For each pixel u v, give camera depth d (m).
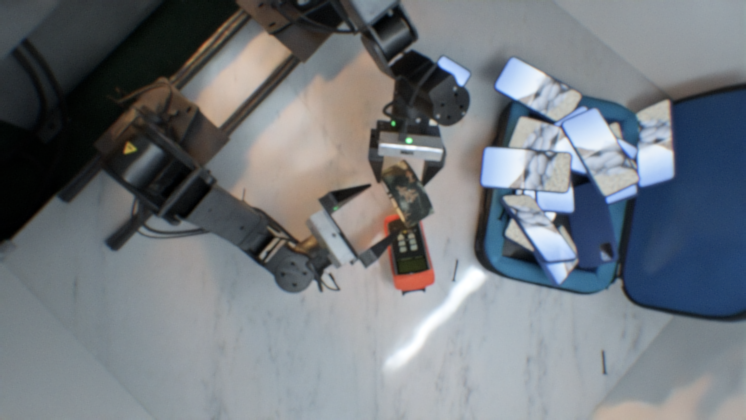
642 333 0.977
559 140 0.897
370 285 0.998
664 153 0.877
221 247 1.013
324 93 1.047
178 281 1.007
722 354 0.784
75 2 1.696
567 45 1.049
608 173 0.859
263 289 1.001
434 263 1.001
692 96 0.863
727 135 0.795
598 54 1.045
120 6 1.861
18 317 0.910
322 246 0.804
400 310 0.991
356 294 0.997
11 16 1.352
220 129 1.021
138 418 0.935
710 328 0.857
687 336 0.893
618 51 1.035
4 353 0.808
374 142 0.818
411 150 0.738
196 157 1.009
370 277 1.000
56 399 0.812
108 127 1.975
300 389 0.977
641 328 0.978
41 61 1.667
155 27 2.021
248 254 0.841
